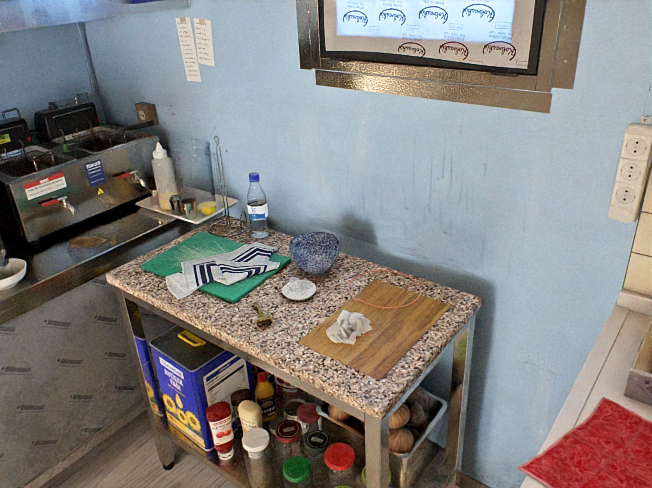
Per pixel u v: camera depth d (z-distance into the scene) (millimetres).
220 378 1763
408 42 1395
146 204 2071
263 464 1761
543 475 899
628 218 1211
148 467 2067
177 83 2023
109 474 2047
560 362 1500
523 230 1414
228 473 1737
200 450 1823
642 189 1177
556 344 1485
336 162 1707
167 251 1759
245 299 1518
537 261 1424
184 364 1702
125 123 2333
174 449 2137
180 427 1891
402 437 1539
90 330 1808
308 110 1693
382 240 1717
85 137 2200
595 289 1358
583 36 1158
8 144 1977
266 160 1894
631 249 1263
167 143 2206
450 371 1758
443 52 1352
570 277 1386
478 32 1279
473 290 1581
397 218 1647
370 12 1427
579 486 885
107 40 2181
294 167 1826
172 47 1962
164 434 1926
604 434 975
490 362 1646
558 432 982
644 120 1145
